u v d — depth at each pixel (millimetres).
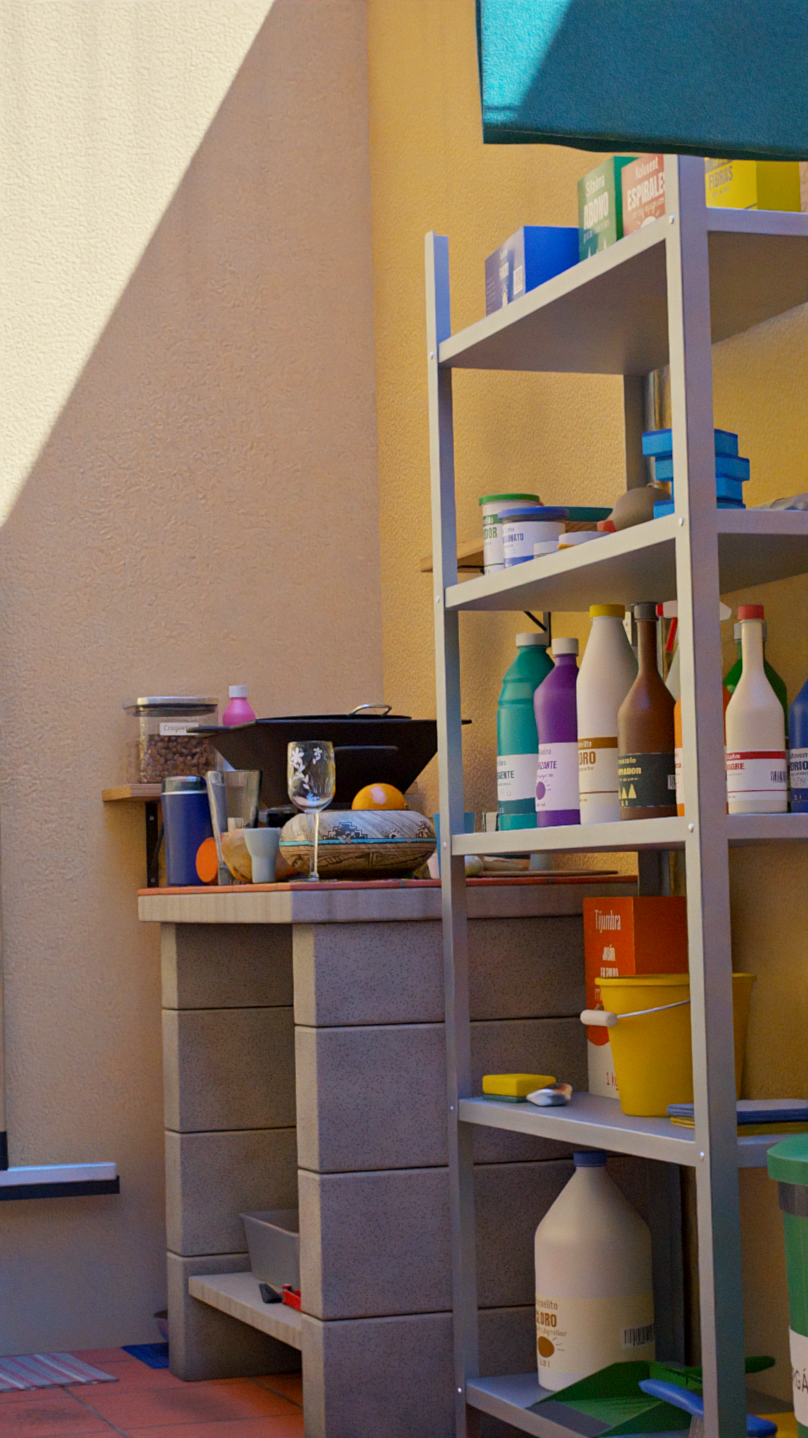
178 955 4532
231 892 4088
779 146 2779
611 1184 3693
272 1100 4567
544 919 3930
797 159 2822
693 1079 3049
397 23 5020
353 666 5092
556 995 3928
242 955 4567
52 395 4941
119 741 4939
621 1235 3640
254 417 5062
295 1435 4023
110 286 4990
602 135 2708
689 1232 3865
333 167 5146
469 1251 3788
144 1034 4917
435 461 3830
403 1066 3846
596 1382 3579
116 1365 4669
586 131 2702
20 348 4928
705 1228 3021
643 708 3345
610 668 3471
